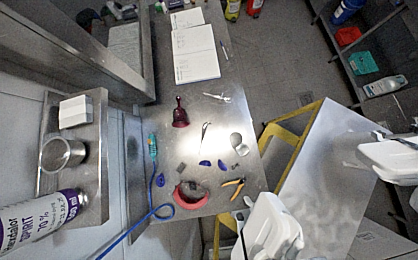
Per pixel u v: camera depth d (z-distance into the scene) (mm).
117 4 562
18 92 214
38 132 232
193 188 477
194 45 611
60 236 231
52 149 225
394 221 1111
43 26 172
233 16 1645
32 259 189
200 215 469
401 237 617
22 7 151
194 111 555
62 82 284
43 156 213
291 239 160
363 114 1337
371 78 1243
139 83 403
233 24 1696
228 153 509
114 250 330
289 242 161
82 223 222
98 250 291
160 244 533
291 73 1493
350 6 1185
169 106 568
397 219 1056
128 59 532
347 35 1358
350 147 439
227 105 551
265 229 193
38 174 216
